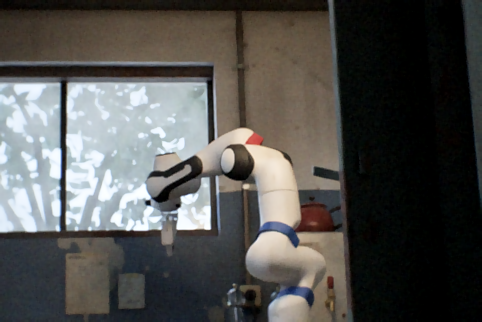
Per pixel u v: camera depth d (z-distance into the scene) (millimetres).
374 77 2269
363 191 2167
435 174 2336
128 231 4193
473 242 2331
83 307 4044
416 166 2298
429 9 2464
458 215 2344
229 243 4163
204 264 4133
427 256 2257
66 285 4060
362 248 2128
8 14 4322
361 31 2274
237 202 4207
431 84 2417
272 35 4401
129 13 4370
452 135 2390
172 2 4314
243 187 4198
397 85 2315
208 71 4392
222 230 4173
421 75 2380
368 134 2216
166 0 4296
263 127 4296
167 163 3723
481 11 2036
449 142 2385
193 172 3513
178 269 4119
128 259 4111
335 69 2203
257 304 4064
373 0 2324
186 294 4097
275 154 3380
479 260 2322
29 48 4293
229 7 4377
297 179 4253
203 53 4354
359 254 2119
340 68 2203
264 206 3242
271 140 4285
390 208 2211
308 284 3187
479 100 2052
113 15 4361
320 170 2161
